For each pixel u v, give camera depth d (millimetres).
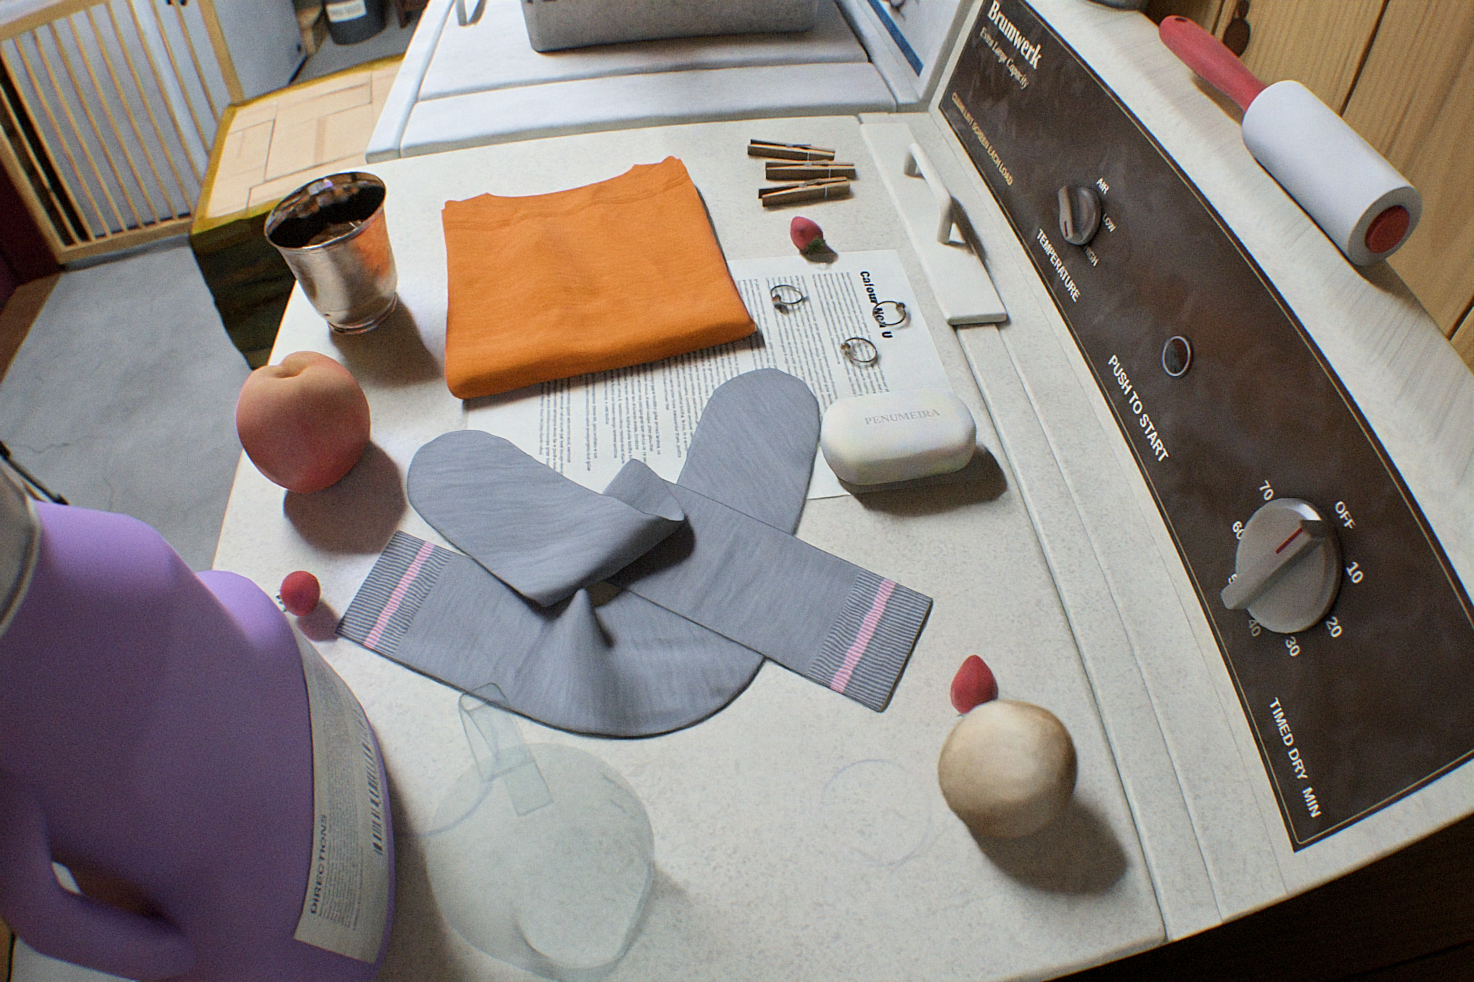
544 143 702
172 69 1863
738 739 386
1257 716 363
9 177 1801
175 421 1711
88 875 198
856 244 611
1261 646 366
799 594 431
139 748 181
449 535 450
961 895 339
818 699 399
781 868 348
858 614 424
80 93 1676
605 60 796
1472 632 254
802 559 444
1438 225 444
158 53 1784
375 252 514
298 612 406
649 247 589
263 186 1494
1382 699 293
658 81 772
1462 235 424
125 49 1629
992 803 320
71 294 2028
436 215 638
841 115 758
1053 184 552
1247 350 385
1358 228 336
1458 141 410
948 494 473
